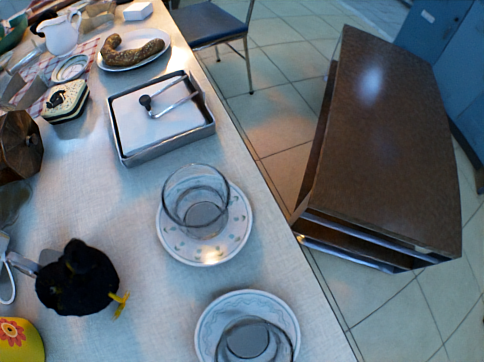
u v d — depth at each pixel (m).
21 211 0.272
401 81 0.923
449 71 1.204
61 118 0.329
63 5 0.591
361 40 1.053
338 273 0.972
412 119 0.813
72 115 0.332
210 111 0.332
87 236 0.269
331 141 0.725
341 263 0.992
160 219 0.268
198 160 0.325
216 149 0.334
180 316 0.239
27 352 0.160
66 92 0.327
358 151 0.716
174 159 0.324
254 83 1.442
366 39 1.068
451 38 1.064
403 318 0.875
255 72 1.493
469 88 1.105
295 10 2.016
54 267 0.181
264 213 0.298
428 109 0.858
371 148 0.726
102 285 0.196
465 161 1.321
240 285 0.259
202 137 0.336
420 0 1.109
